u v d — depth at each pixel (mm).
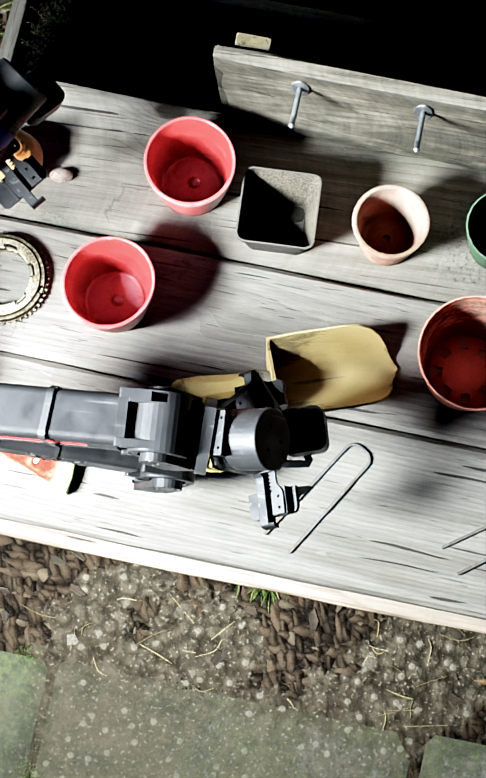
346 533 1818
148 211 1899
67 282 1793
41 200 1694
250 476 1834
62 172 1894
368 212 1854
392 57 2567
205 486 1832
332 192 1899
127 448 1545
